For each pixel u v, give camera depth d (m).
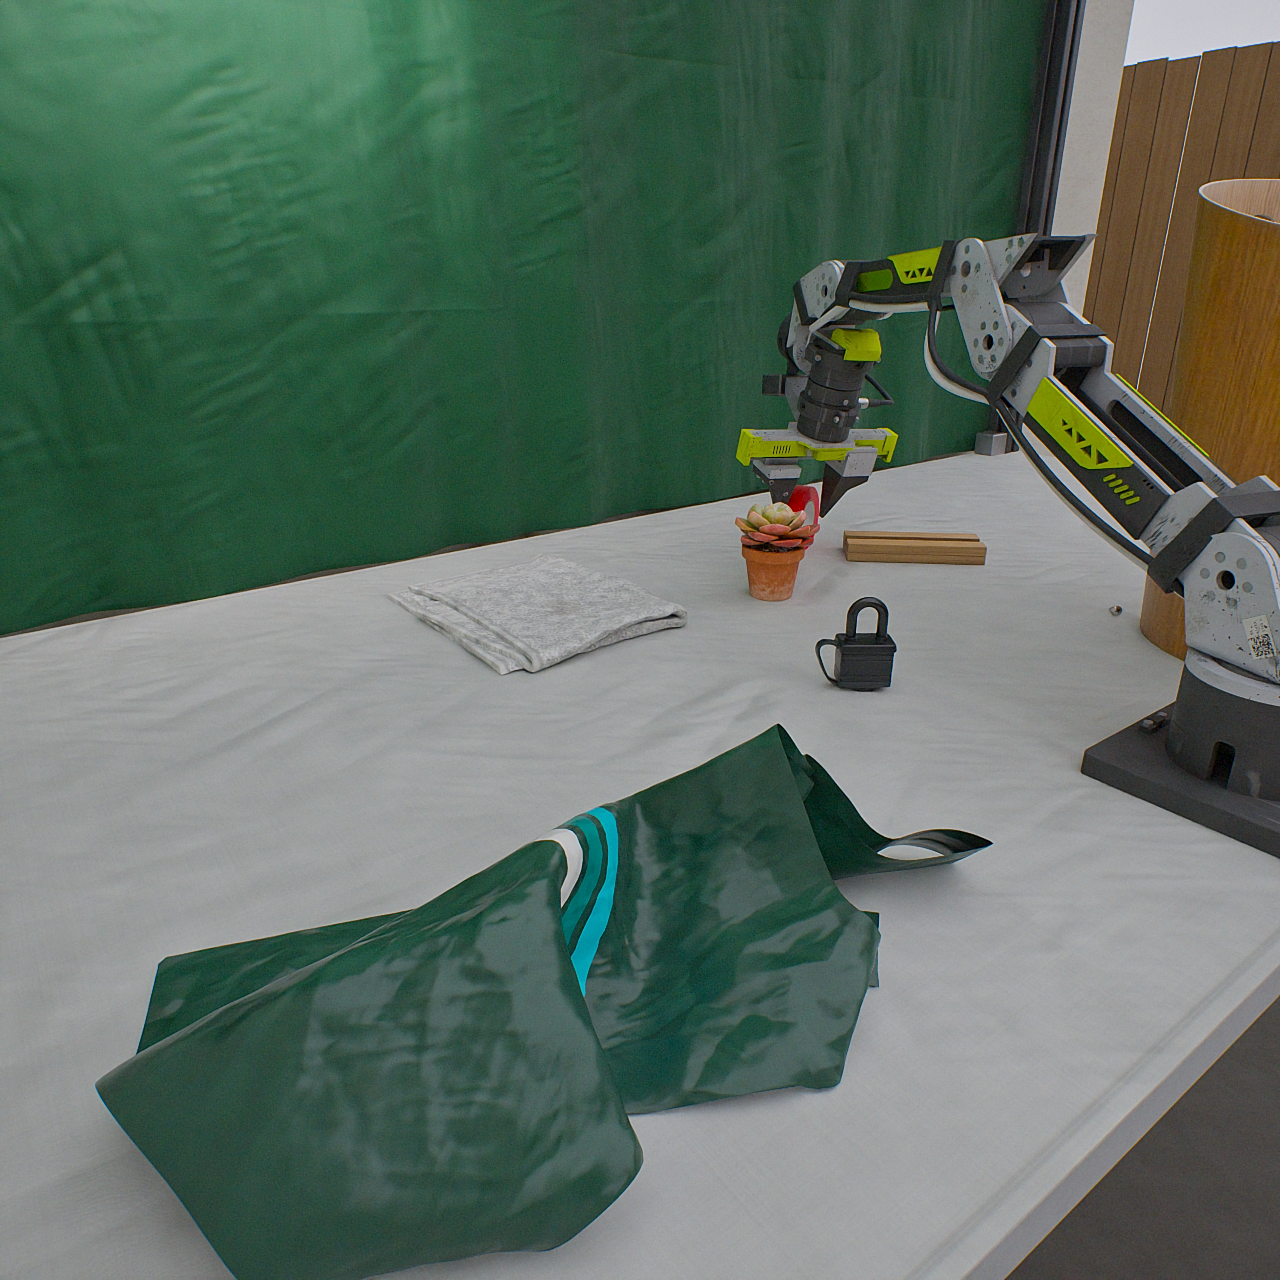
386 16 0.877
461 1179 0.294
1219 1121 1.249
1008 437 1.604
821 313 0.913
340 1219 0.287
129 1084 0.311
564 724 0.668
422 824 0.549
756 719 0.674
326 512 0.993
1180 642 0.768
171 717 0.682
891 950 0.446
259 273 0.882
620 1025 0.400
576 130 1.015
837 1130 0.353
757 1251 0.310
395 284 0.952
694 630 0.840
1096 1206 1.137
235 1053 0.311
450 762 0.618
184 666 0.770
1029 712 0.682
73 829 0.546
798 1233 0.316
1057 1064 0.382
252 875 0.504
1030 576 0.980
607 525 1.182
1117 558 1.038
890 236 1.375
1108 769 0.583
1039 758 0.619
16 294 0.781
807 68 1.179
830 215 1.278
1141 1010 0.409
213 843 0.532
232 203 0.848
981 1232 0.316
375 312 0.949
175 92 0.792
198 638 0.828
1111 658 0.775
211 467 0.897
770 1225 0.319
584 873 0.395
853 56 1.224
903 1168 0.338
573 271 1.064
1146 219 3.206
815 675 0.746
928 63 1.300
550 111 0.997
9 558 0.827
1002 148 1.454
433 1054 0.311
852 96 1.243
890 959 0.440
